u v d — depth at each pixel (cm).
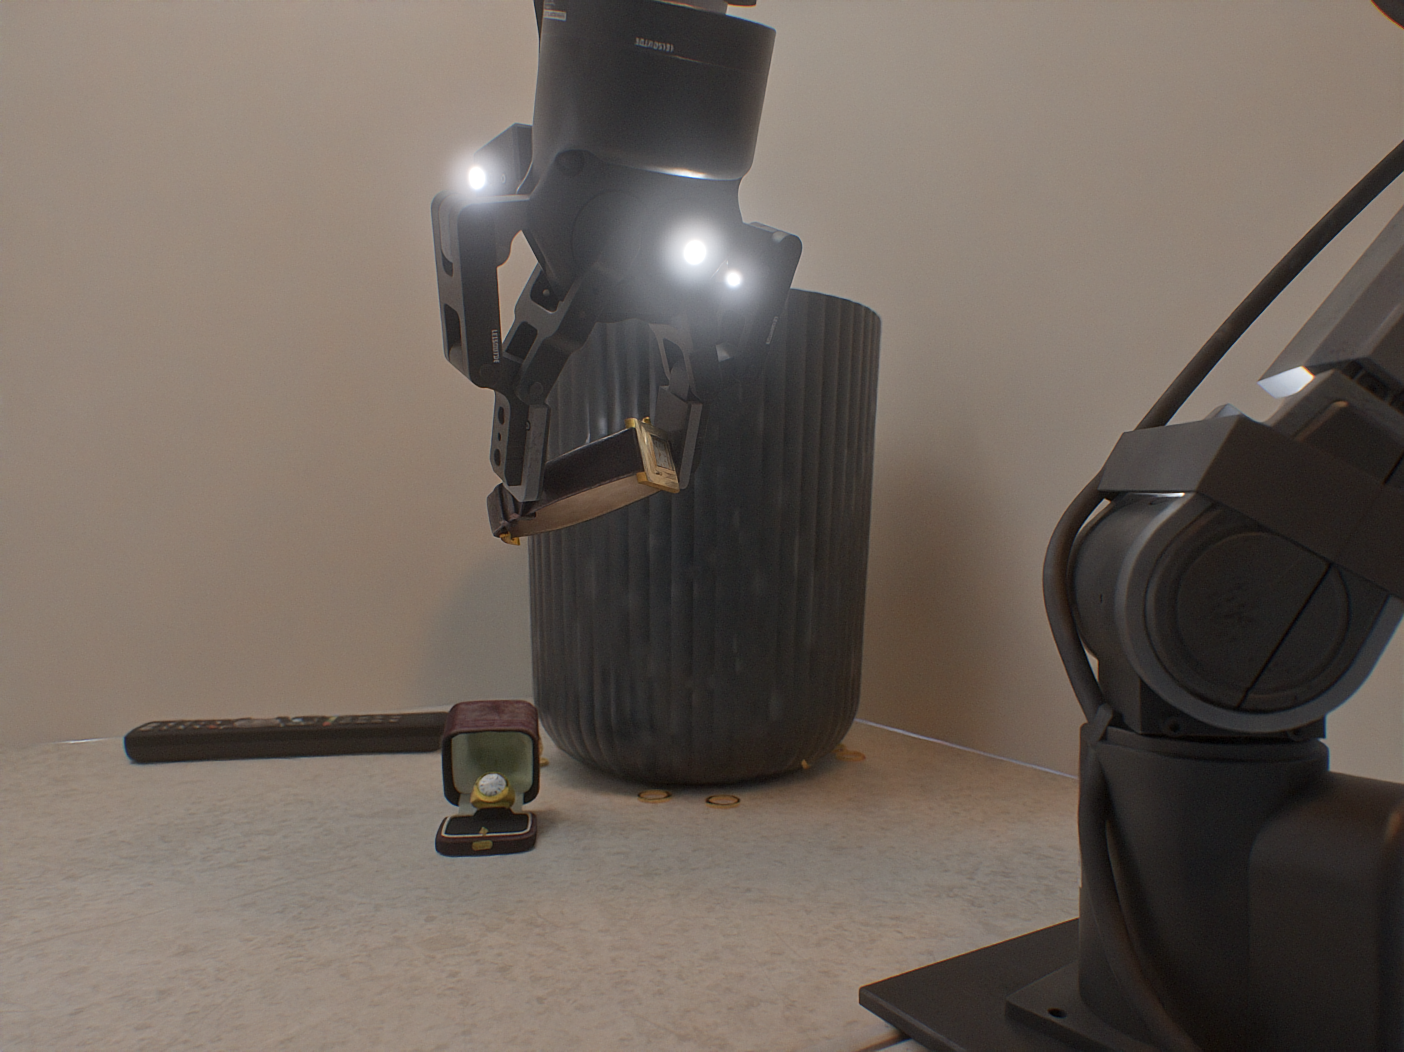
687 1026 33.7
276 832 54.6
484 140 93.9
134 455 79.1
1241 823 25.5
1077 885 46.7
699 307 35.8
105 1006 35.1
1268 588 24.3
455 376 92.6
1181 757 26.0
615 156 30.6
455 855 50.9
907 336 79.7
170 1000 35.5
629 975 37.5
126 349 78.8
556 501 37.6
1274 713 24.5
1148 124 61.4
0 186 74.4
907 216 79.7
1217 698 24.5
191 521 81.3
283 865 49.4
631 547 59.6
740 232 36.2
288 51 84.8
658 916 43.0
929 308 77.6
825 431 61.4
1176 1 59.7
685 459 39.3
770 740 60.9
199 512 81.6
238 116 82.8
